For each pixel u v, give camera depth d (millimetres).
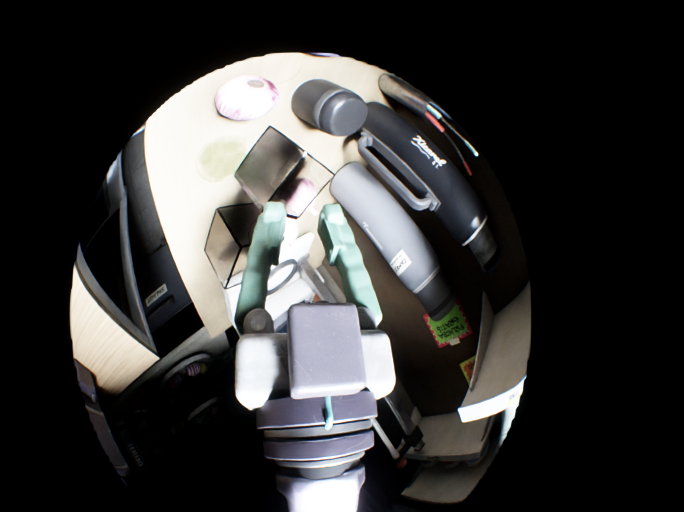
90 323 198
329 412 90
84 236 364
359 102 153
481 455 293
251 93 108
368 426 103
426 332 521
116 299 967
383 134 237
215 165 209
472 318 367
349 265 157
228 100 105
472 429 356
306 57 100
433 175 214
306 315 98
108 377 331
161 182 168
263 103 120
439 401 564
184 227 254
